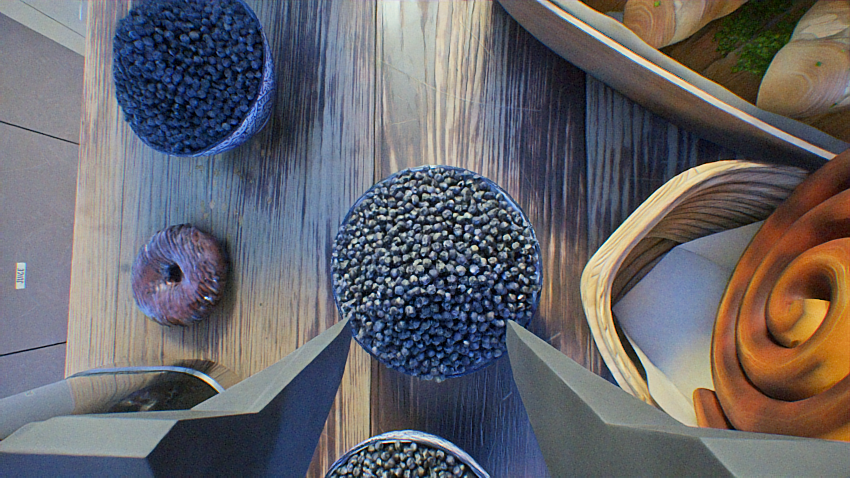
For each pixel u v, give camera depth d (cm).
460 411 22.8
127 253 29.7
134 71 19.1
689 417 14.4
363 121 25.6
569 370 8.3
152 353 28.5
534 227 22.5
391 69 25.3
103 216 30.5
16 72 98.6
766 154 15.6
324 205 25.9
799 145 11.8
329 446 24.7
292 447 8.1
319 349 9.6
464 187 17.6
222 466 5.8
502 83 23.5
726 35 16.4
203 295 24.9
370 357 24.5
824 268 9.4
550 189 22.4
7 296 96.5
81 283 30.6
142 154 29.9
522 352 10.2
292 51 27.2
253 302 26.7
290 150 26.8
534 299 17.0
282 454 7.7
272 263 26.5
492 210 16.2
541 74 23.0
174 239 25.4
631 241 13.7
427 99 24.6
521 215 17.3
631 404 6.9
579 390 7.4
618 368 13.6
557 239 22.1
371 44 25.8
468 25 24.2
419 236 14.9
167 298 25.3
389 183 18.4
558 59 22.8
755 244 13.7
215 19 20.0
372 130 25.4
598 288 13.9
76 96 113.6
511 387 22.2
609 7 19.9
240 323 26.8
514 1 17.0
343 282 18.3
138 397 19.6
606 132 21.9
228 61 20.0
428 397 23.3
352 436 24.3
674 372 19.0
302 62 27.0
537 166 22.7
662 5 14.3
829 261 9.3
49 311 106.1
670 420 6.4
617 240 14.0
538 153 22.7
